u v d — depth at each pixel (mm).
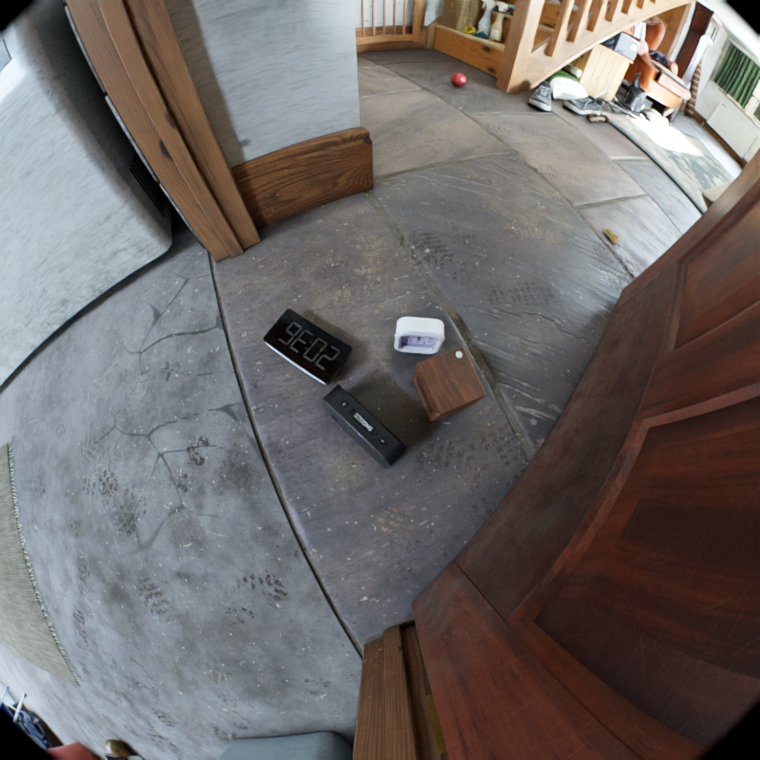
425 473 478
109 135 331
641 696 52
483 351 547
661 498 162
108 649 313
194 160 382
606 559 173
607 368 423
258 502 459
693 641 52
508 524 365
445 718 135
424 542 441
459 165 734
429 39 1175
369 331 559
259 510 455
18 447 461
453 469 479
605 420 329
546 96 892
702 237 282
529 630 176
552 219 670
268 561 426
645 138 974
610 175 779
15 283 347
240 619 386
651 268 461
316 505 461
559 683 103
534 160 769
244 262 619
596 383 430
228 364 539
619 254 640
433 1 907
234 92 345
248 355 546
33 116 137
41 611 297
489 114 878
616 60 813
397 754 122
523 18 585
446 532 445
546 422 502
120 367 539
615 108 1123
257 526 446
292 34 284
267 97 383
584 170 773
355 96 450
